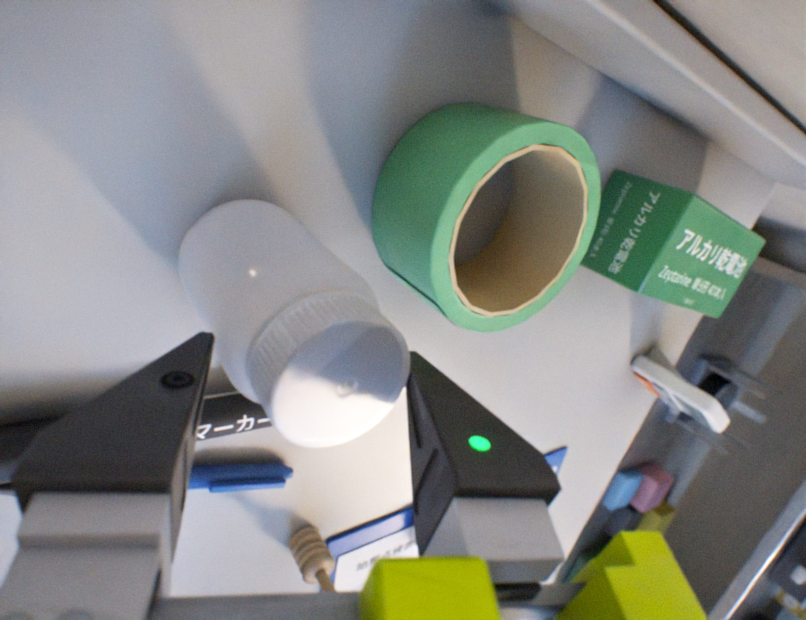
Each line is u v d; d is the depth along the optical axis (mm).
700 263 319
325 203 224
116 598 87
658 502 1531
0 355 183
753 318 1471
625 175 312
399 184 220
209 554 281
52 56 155
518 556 108
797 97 264
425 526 130
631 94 297
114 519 93
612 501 1445
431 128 222
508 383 362
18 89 154
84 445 99
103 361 203
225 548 286
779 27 192
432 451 131
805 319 1478
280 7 181
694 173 369
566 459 466
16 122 157
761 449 1539
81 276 186
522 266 268
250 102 190
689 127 336
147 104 173
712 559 1621
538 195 264
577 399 427
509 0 208
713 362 1381
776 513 1498
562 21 210
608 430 487
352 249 243
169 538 107
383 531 356
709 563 1626
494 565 107
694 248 307
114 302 196
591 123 290
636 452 1449
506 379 359
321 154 213
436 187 201
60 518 91
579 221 246
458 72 231
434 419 134
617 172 316
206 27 172
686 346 1309
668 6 209
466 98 239
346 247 240
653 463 1555
